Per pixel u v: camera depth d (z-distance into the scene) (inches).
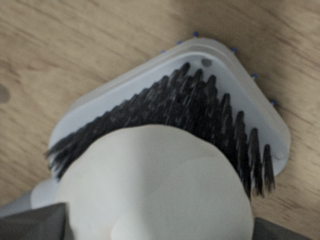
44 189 13.54
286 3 11.39
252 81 11.47
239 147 11.42
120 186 6.69
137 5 11.97
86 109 11.92
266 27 11.76
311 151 13.33
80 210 6.77
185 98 10.96
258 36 11.90
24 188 15.68
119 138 7.14
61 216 6.64
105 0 12.03
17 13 12.58
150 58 12.65
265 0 11.43
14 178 15.53
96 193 6.75
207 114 10.88
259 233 6.81
